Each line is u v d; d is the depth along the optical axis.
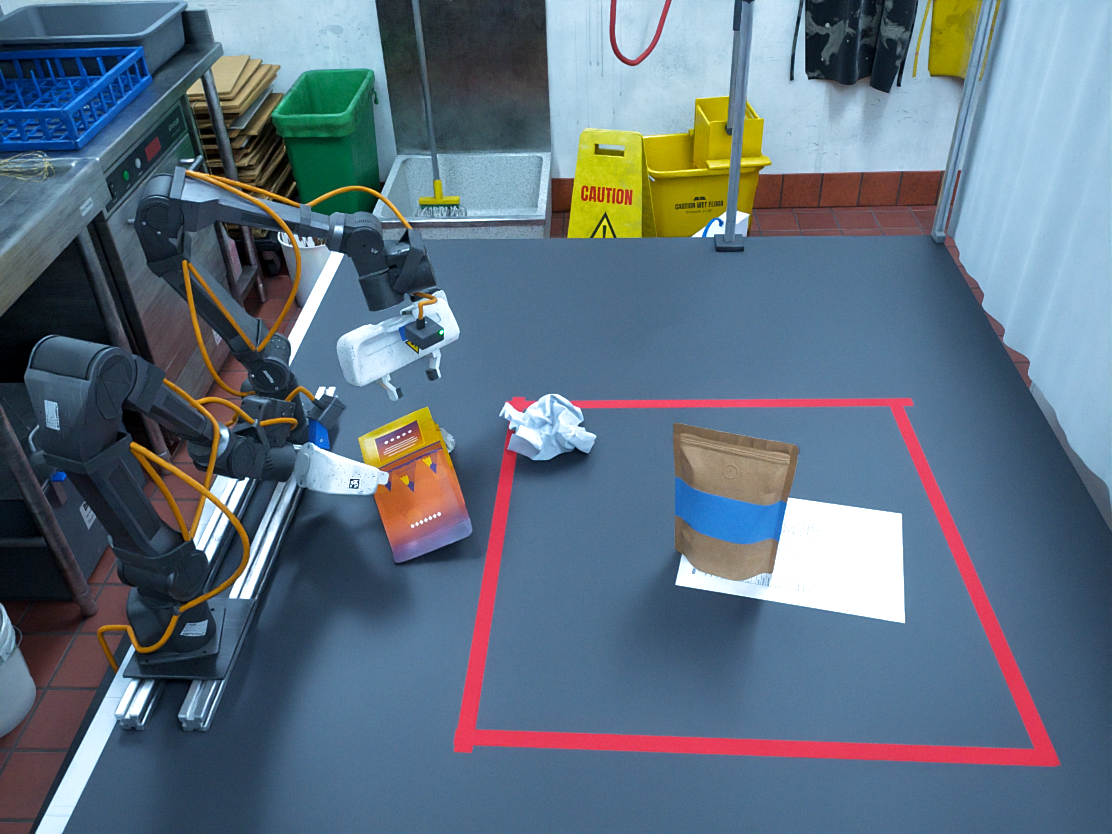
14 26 2.866
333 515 1.437
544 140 3.849
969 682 1.158
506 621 1.261
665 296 1.913
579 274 1.998
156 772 1.102
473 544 1.377
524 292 1.947
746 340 1.775
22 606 2.377
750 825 1.024
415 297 1.479
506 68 3.681
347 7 3.581
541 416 1.559
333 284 2.003
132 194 2.522
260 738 1.133
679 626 1.243
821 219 3.903
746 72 1.844
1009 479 1.445
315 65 3.716
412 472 1.421
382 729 1.136
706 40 3.608
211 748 1.124
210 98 3.070
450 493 1.395
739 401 1.625
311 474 1.290
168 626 1.146
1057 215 1.557
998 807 1.030
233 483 1.458
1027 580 1.284
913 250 2.027
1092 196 1.431
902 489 1.436
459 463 1.523
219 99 3.288
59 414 0.947
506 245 2.115
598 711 1.145
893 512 1.397
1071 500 1.403
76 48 2.680
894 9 3.414
